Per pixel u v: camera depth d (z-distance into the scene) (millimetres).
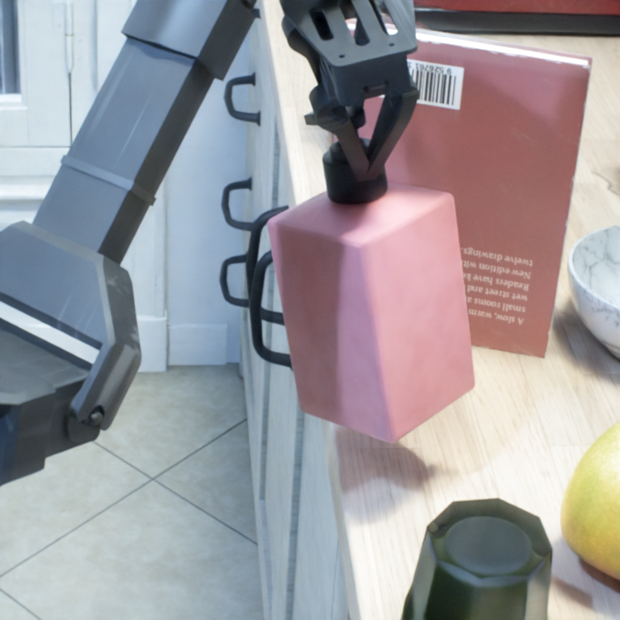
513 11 1522
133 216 651
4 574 2103
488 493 909
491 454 942
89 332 623
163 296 2472
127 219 648
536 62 923
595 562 807
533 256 996
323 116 744
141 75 656
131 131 650
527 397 996
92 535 2185
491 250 1002
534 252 994
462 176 979
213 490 2289
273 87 1452
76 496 2259
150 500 2261
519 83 934
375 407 830
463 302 852
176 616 2051
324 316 830
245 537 2201
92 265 631
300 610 1485
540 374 1020
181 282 2486
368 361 818
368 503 896
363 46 701
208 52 649
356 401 841
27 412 589
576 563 857
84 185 651
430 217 816
